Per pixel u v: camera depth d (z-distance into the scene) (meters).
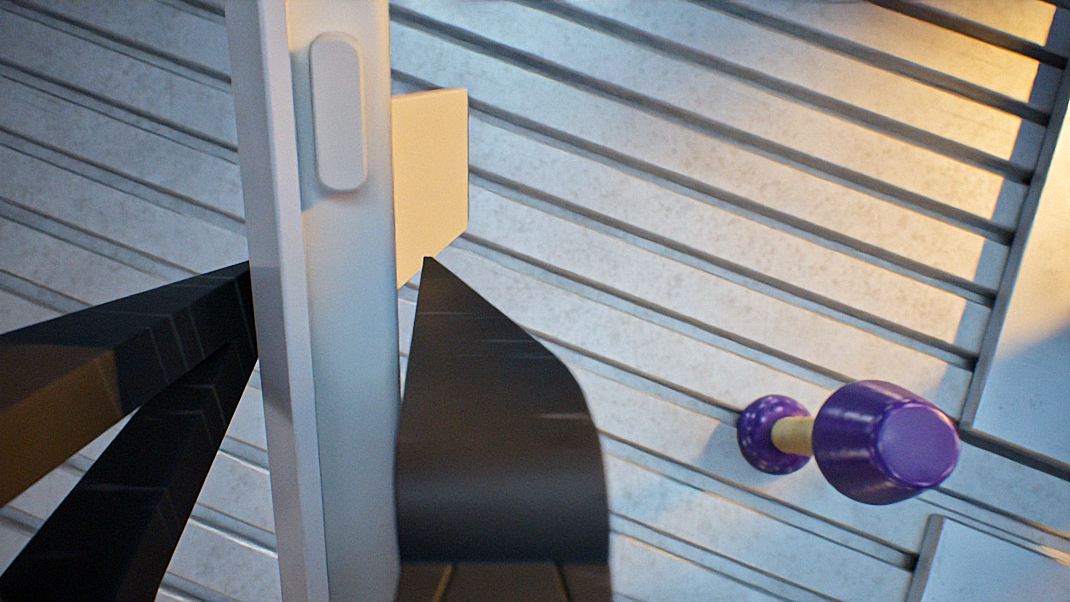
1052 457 0.415
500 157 0.456
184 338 0.114
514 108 0.461
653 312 0.454
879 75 0.464
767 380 0.435
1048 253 0.432
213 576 0.419
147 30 0.469
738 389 0.435
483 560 0.073
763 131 0.459
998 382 0.421
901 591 0.417
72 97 0.475
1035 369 0.422
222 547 0.421
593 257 0.447
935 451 0.266
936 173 0.455
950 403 0.433
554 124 0.459
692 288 0.444
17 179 0.454
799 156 0.460
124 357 0.100
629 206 0.451
